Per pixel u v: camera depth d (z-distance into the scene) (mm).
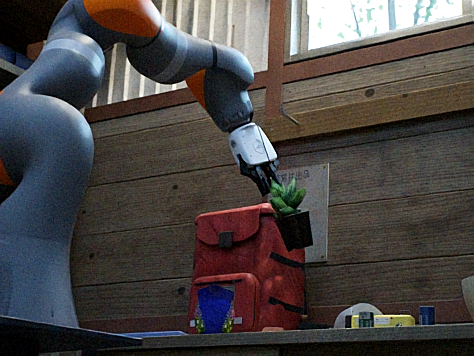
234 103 2340
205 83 2345
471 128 2649
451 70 2735
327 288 2763
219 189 3081
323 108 2940
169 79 2245
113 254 3260
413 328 1954
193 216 3111
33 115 1743
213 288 2337
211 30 3409
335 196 2832
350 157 2840
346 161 2844
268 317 2502
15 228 1683
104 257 3279
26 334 1634
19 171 1758
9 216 1692
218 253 2637
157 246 3161
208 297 2351
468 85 2662
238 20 3360
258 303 2509
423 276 2609
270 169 2365
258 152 2340
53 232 1711
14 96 1801
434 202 2649
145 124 3342
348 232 2774
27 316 1616
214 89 2339
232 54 2321
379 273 2684
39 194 1706
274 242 2562
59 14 2098
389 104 2786
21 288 1639
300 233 2281
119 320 3163
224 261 2613
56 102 1772
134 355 2352
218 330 2330
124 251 3236
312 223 2843
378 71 2867
